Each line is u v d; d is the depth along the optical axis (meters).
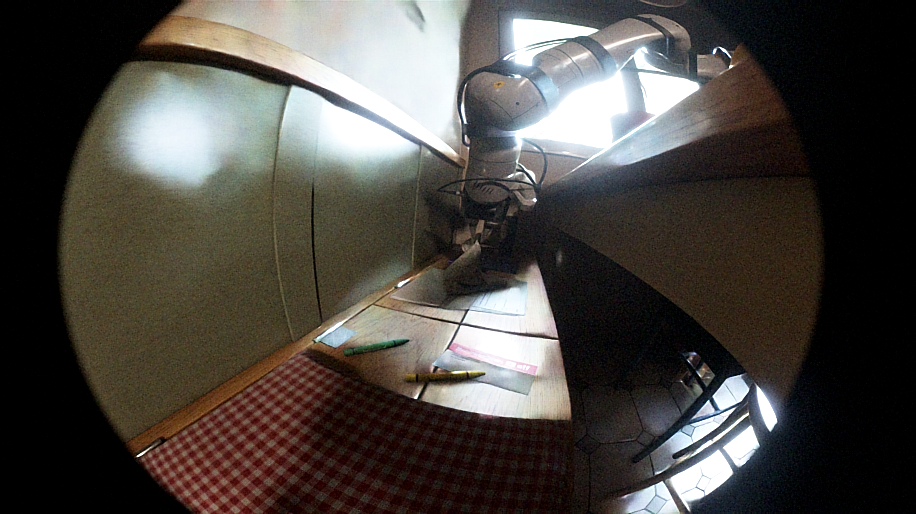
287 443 0.093
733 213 0.057
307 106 0.212
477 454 0.113
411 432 0.131
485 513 0.059
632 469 0.245
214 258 0.158
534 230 0.983
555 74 0.164
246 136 0.159
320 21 0.165
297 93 0.189
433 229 0.761
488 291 0.517
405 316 0.383
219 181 0.148
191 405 0.097
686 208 0.106
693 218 0.098
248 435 0.085
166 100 0.056
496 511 0.060
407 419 0.145
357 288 0.413
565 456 0.111
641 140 0.101
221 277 0.167
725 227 0.065
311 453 0.092
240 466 0.054
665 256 0.133
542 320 0.390
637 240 0.185
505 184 0.321
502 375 0.246
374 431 0.127
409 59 0.419
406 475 0.090
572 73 0.163
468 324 0.372
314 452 0.093
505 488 0.080
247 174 0.177
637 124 0.159
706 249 0.083
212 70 0.081
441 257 0.805
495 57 0.807
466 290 0.490
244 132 0.155
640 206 0.181
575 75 0.164
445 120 0.742
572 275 0.973
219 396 0.131
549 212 0.808
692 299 0.091
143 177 0.068
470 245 0.566
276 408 0.124
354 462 0.094
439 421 0.147
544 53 0.163
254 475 0.052
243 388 0.159
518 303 0.459
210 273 0.154
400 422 0.141
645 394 0.551
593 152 0.850
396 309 0.407
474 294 0.485
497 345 0.312
